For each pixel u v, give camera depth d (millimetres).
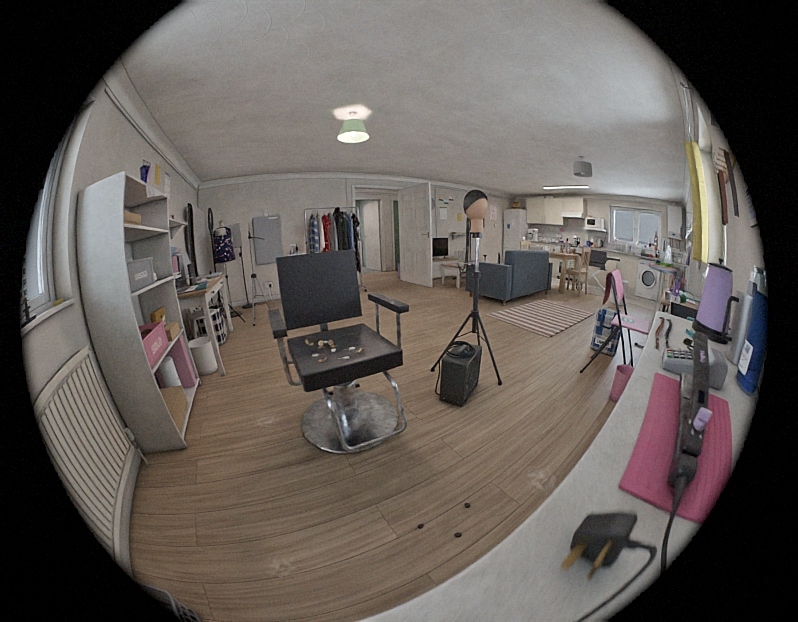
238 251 3911
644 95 704
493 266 3563
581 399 1379
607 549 67
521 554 112
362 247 8436
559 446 1050
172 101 927
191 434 1133
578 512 130
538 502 769
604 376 1574
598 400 1325
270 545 618
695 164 702
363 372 1115
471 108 1897
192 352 1733
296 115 1890
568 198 5225
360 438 1238
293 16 603
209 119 1454
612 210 4571
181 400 1217
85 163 393
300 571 535
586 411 1256
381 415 1418
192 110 1190
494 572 103
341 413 1351
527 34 702
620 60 517
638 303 3486
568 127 1845
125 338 766
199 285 1734
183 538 493
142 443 848
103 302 663
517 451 1085
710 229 809
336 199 4570
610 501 126
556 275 5799
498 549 122
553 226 6117
